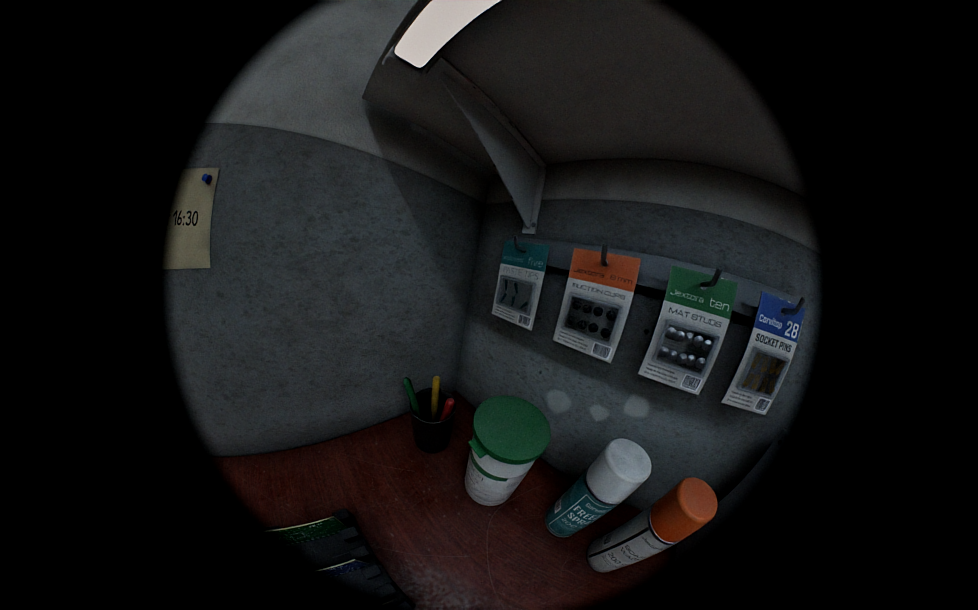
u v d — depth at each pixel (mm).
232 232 64
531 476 194
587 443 187
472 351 342
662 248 145
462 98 116
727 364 88
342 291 174
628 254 159
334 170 132
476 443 133
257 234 87
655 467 117
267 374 105
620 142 138
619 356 175
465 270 322
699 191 109
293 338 133
